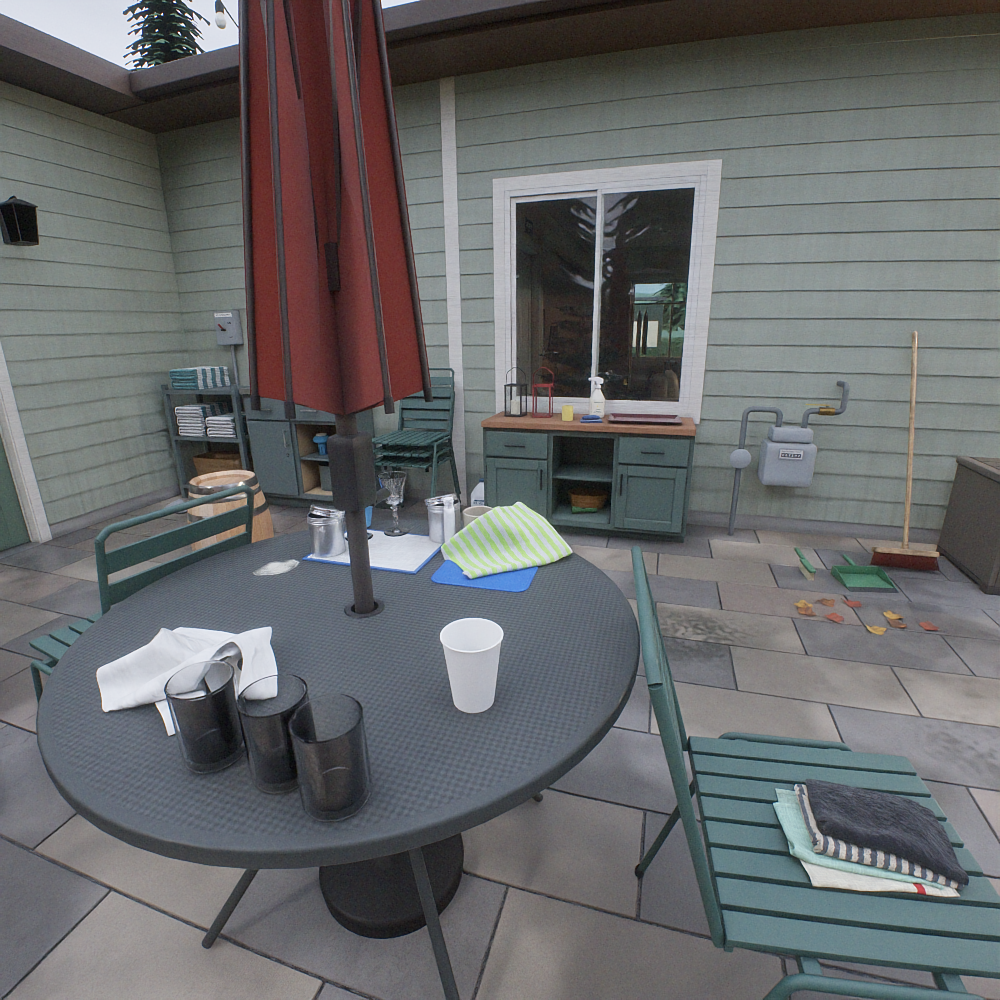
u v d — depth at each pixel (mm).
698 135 2887
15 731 1704
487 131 3199
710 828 857
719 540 3263
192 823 577
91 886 1204
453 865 1218
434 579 1167
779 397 3165
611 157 3044
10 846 1296
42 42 2709
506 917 1151
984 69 2431
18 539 3296
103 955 1058
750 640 2198
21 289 3126
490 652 721
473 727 726
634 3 2444
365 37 775
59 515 3466
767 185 2862
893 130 2616
